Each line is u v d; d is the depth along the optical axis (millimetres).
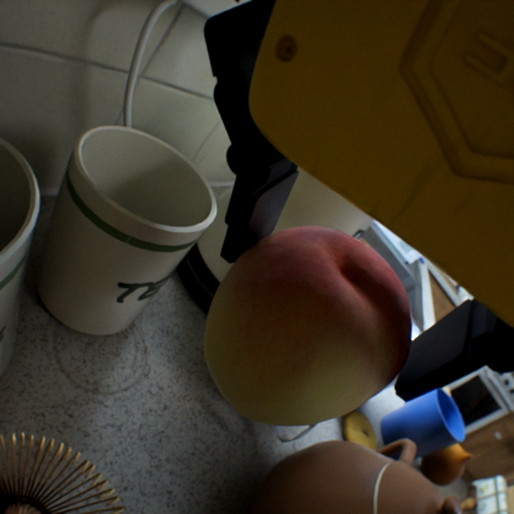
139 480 164
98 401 184
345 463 165
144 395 210
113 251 156
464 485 2016
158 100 277
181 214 233
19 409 145
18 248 92
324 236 106
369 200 60
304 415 87
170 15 202
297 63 54
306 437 278
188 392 236
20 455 78
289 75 57
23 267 111
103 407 183
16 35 135
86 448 157
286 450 253
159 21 201
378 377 93
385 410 399
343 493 142
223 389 99
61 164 254
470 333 84
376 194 59
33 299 197
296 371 82
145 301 212
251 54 87
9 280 97
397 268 1155
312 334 83
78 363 192
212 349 100
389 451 236
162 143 214
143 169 226
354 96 51
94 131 167
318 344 82
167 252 171
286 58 57
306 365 82
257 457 231
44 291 192
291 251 98
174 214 238
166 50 231
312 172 66
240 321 91
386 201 58
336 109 55
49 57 165
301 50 52
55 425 154
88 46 180
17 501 87
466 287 56
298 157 66
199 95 310
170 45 229
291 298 87
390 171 54
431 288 1937
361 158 57
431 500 129
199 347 275
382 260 110
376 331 90
